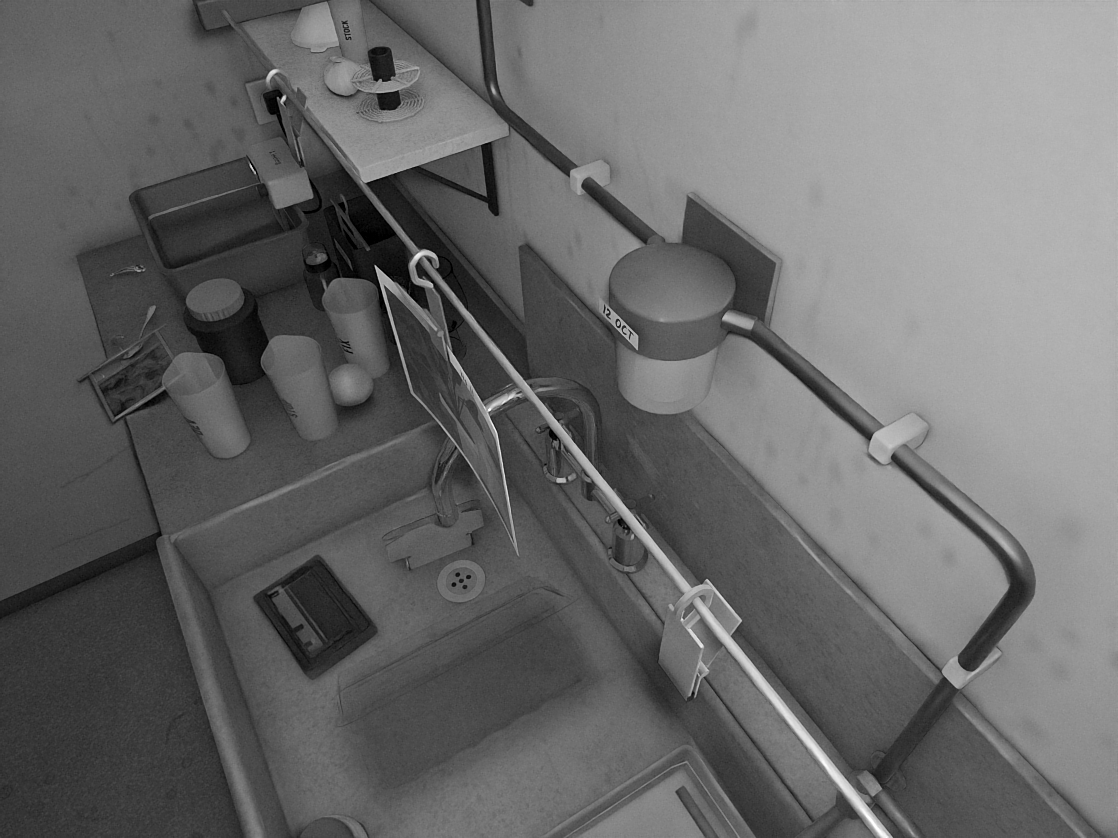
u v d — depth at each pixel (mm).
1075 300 447
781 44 559
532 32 860
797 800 857
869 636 737
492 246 1244
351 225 1357
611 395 1035
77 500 1974
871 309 587
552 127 909
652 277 680
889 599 713
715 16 605
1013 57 422
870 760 830
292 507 1188
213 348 1271
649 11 672
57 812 1758
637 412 985
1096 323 441
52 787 1794
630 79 736
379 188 1651
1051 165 427
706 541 962
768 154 616
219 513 1140
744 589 925
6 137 1414
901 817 735
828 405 677
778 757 886
